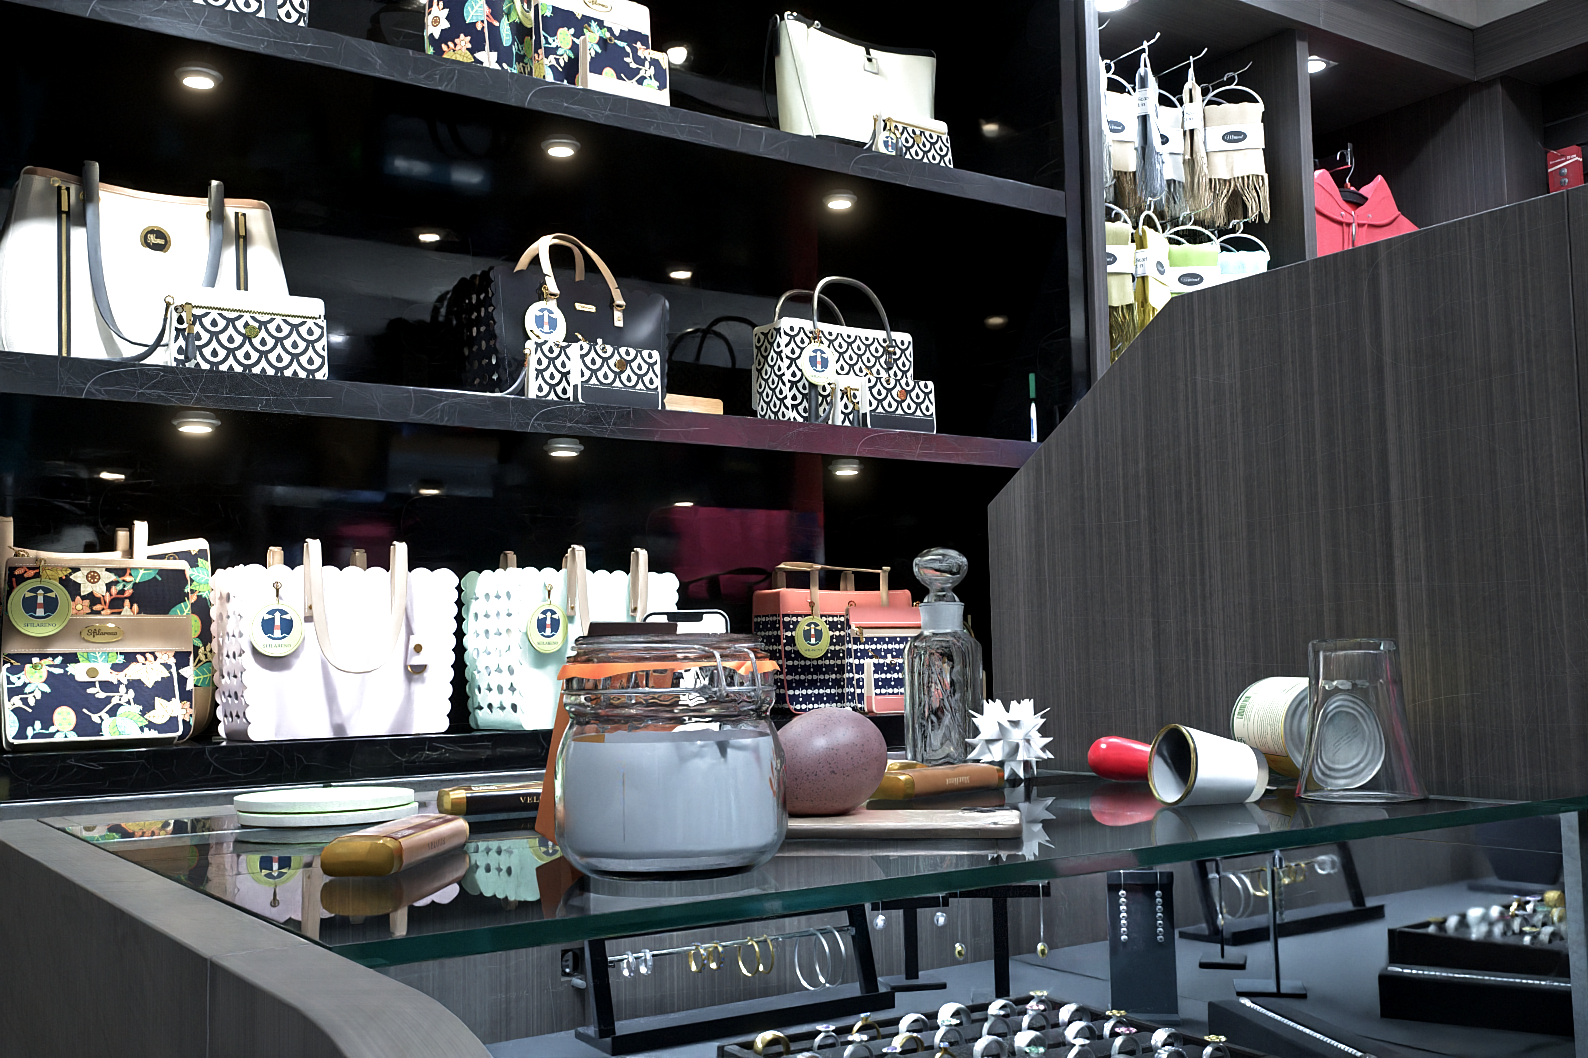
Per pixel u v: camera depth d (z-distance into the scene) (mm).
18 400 1939
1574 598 1007
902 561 3183
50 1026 732
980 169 3160
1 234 2103
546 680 2261
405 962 529
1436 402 1093
